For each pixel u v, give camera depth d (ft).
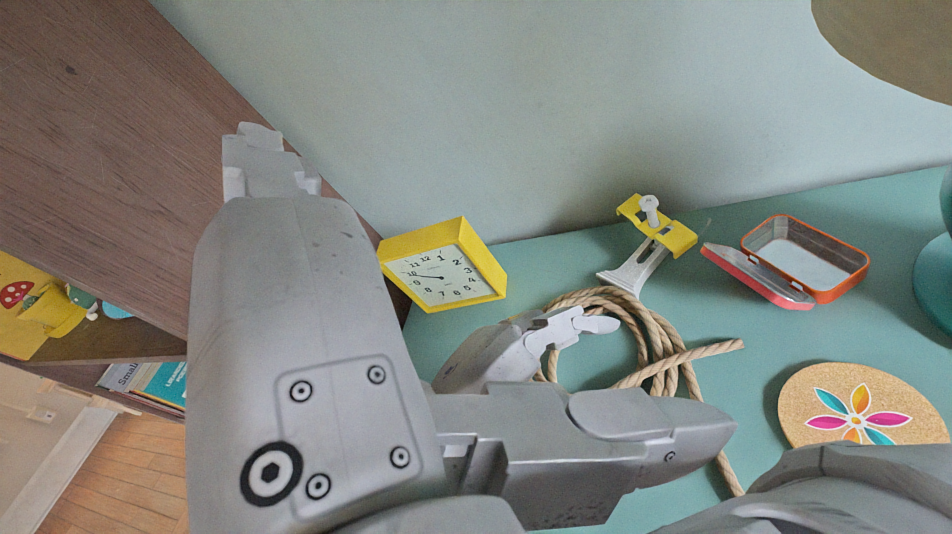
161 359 1.790
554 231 2.075
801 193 1.455
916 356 1.041
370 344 0.241
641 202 1.429
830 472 0.349
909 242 1.203
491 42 1.375
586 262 1.726
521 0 1.255
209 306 0.234
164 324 1.285
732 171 1.589
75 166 1.154
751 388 1.169
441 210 2.119
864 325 1.133
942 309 1.031
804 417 1.058
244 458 0.189
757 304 1.299
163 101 1.376
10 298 2.616
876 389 1.024
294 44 1.527
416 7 1.333
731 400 1.175
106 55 1.255
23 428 8.095
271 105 1.784
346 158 1.953
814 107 1.335
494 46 1.384
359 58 1.520
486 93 1.531
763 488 0.388
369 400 0.221
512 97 1.523
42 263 1.069
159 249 1.303
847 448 0.366
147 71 1.347
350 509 0.186
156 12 1.397
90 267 1.151
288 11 1.430
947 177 0.891
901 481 0.315
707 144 1.518
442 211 2.123
